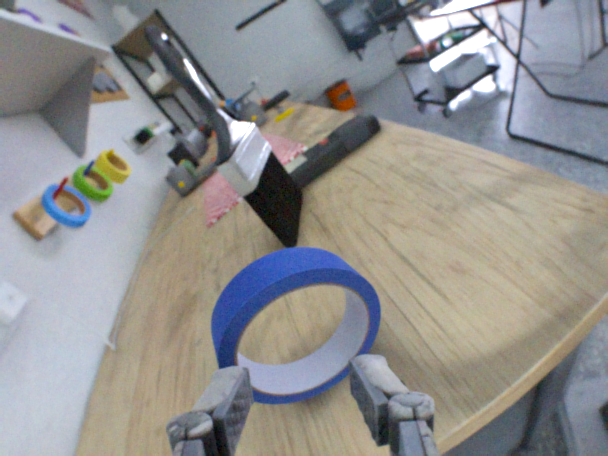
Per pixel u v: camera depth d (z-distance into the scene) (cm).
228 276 35.3
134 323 41.2
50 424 26.1
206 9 289.0
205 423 6.1
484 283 16.9
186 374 26.0
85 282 47.8
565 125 134.7
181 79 24.6
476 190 22.9
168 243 60.0
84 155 70.9
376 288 21.8
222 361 13.3
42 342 32.4
